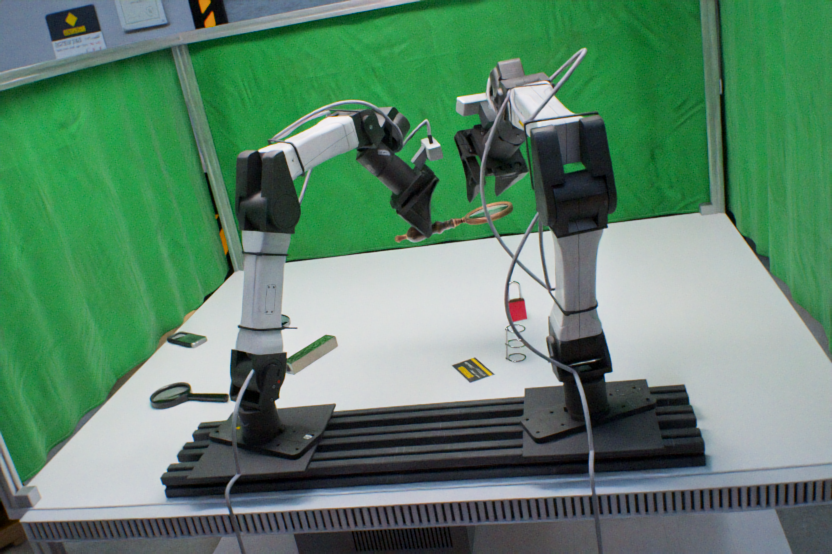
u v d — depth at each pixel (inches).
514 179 53.98
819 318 56.20
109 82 71.63
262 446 49.77
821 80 48.86
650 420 45.51
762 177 66.77
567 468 44.95
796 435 44.63
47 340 59.99
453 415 50.57
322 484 48.00
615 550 69.53
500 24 79.49
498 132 50.35
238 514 47.65
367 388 59.23
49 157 62.66
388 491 46.86
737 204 75.54
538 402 49.50
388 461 46.75
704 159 80.94
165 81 82.29
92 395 64.41
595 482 44.23
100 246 67.70
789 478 41.47
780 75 57.97
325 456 48.51
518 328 64.31
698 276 67.67
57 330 61.54
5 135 57.55
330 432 51.08
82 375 63.57
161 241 77.75
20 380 56.70
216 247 89.75
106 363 67.47
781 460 42.82
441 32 80.65
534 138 38.53
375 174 57.21
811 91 51.21
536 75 46.47
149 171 77.30
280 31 83.07
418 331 67.27
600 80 79.96
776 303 60.35
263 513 47.33
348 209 89.20
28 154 59.83
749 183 71.59
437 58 81.74
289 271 89.01
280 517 47.30
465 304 70.96
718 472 43.04
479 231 87.72
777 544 66.32
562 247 40.57
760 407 47.90
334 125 52.67
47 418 58.97
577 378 44.45
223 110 87.03
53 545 54.48
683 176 82.25
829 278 50.96
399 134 57.02
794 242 58.46
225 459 49.88
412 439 48.78
